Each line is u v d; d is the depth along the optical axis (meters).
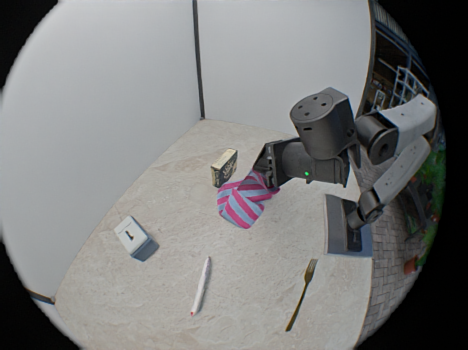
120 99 0.338
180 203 0.415
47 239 0.141
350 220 0.270
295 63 0.463
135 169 0.479
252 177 0.372
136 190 0.452
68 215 0.229
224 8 0.381
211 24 0.462
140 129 0.456
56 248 0.165
